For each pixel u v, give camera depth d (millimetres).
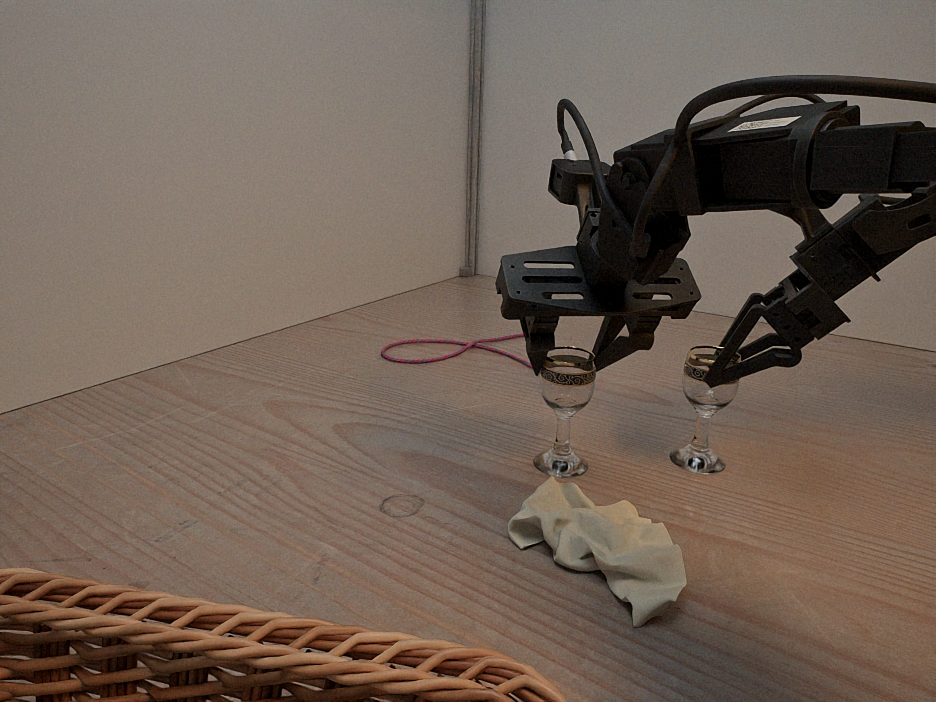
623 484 553
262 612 254
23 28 596
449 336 924
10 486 523
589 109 1097
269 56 821
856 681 361
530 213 1210
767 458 605
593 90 1085
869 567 457
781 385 781
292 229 910
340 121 944
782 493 547
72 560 439
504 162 1211
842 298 966
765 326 1017
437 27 1081
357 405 691
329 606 405
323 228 959
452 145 1183
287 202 893
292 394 714
